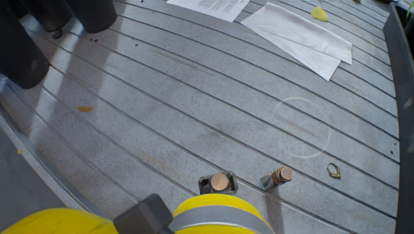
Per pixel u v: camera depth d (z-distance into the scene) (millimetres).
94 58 492
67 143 387
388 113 418
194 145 385
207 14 563
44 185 1028
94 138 390
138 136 393
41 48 525
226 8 576
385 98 435
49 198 994
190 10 573
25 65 395
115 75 463
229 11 569
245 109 420
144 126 407
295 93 438
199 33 524
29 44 393
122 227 53
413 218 253
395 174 345
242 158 373
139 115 414
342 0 637
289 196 339
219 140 390
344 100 431
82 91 444
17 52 359
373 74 470
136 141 388
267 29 530
